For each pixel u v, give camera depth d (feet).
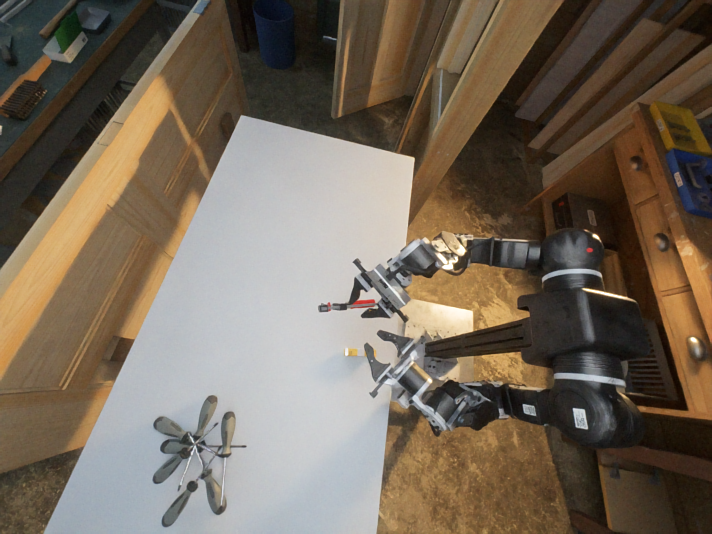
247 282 2.742
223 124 4.862
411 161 3.671
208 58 4.215
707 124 4.403
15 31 3.244
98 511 1.968
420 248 1.628
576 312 1.537
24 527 3.691
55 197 2.498
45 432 2.748
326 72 8.005
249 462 2.202
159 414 2.233
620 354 1.491
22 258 2.266
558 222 6.045
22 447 2.548
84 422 3.220
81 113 3.488
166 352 2.407
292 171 3.327
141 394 2.266
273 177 3.254
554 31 7.254
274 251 2.907
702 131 4.311
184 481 2.100
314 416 2.389
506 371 5.456
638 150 4.418
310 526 2.109
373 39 6.015
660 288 3.741
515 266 1.967
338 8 7.803
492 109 8.488
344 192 3.323
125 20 3.619
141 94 3.081
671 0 4.807
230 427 2.186
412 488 4.498
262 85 7.429
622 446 1.409
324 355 2.590
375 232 3.176
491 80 2.713
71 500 1.969
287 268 2.858
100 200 2.817
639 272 5.436
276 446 2.268
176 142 3.883
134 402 2.239
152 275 3.969
